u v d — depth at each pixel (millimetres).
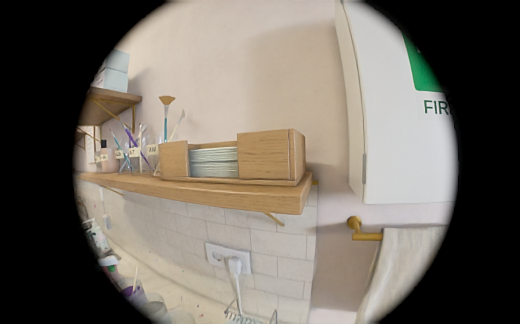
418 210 275
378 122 178
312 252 361
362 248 327
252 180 225
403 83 158
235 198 193
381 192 185
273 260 400
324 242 358
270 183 215
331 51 305
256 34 359
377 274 240
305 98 340
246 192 188
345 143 322
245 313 463
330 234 351
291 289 392
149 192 258
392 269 236
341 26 223
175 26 455
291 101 351
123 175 400
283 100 357
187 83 450
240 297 461
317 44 313
